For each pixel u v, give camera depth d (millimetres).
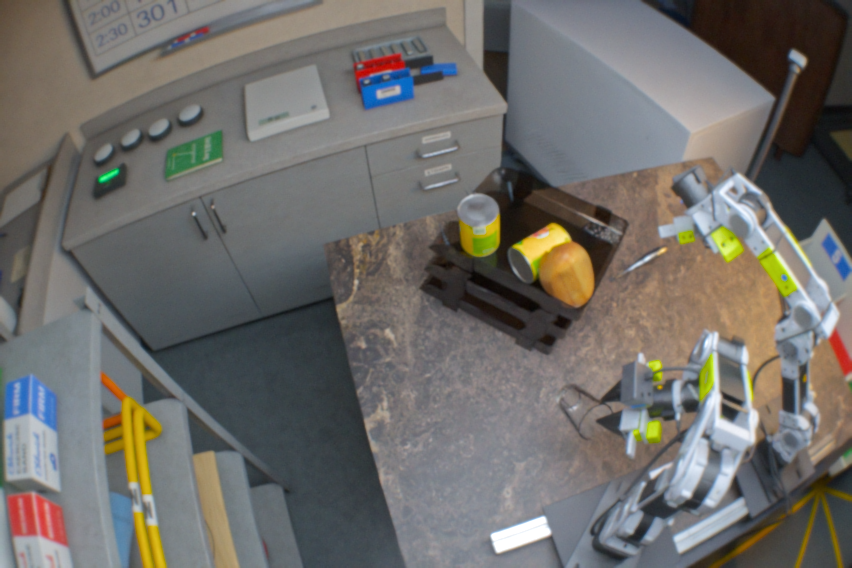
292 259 1911
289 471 1886
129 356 921
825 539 1501
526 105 2255
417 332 1207
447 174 1809
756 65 2346
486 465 1037
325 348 2161
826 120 2728
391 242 1345
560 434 1063
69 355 718
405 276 1289
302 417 2003
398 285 1276
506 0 2914
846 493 1593
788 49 2088
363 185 1731
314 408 2022
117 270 1627
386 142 1612
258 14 1572
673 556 854
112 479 974
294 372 2108
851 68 2639
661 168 1462
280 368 2119
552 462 1032
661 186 1422
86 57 1400
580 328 1192
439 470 1037
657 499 677
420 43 1802
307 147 1522
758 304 1198
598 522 904
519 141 2473
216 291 1909
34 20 1140
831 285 1686
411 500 1005
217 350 2173
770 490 885
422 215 1943
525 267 1013
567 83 1906
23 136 1519
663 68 1640
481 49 2050
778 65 2224
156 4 1383
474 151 1757
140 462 854
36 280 1279
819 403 1029
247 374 2109
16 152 1554
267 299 2049
